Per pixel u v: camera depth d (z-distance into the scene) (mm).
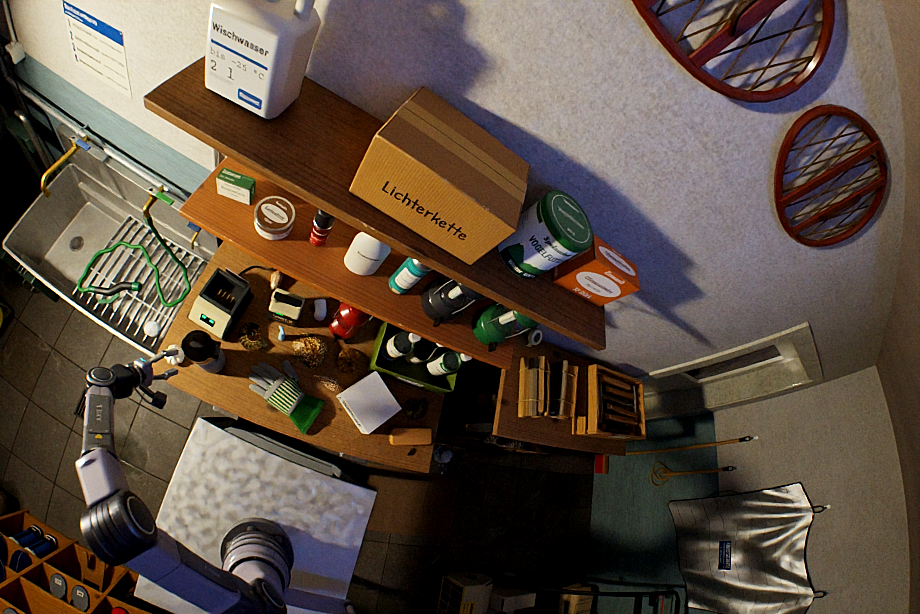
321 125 436
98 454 184
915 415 566
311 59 428
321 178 404
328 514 709
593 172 559
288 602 411
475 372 1396
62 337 713
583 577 1917
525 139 525
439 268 483
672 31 338
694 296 822
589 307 668
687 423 2081
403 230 458
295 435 784
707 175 513
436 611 1270
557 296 615
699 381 1862
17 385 447
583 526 2169
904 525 567
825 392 1354
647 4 296
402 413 1029
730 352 1069
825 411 1302
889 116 298
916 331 506
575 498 2261
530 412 894
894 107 282
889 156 350
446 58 424
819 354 1058
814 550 908
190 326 704
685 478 1853
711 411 1947
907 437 660
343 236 736
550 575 1787
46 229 553
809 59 285
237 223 574
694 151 481
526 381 951
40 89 354
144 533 167
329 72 449
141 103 474
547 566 1816
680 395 2019
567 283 621
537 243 502
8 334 470
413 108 402
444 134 418
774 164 456
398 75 451
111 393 281
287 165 376
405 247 452
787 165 449
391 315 734
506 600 1291
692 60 338
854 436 1076
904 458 696
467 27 383
